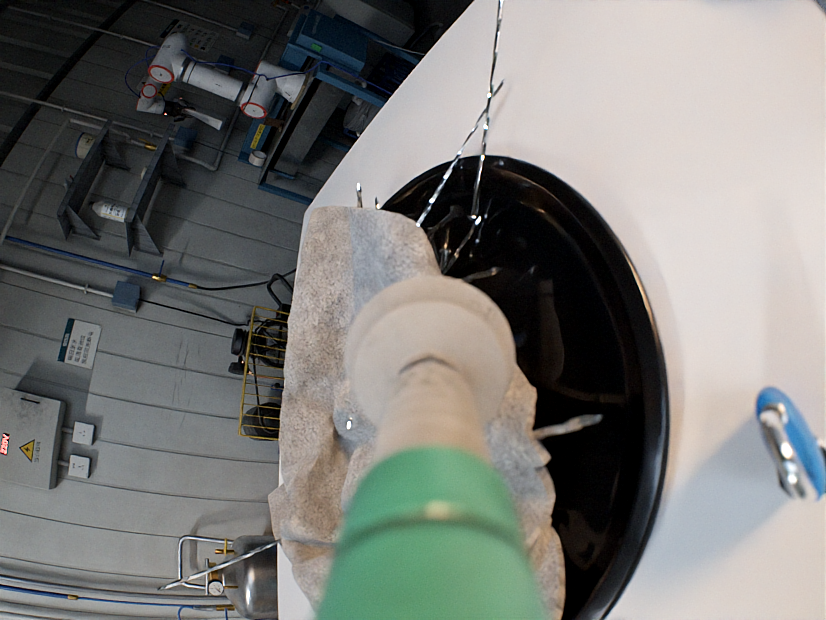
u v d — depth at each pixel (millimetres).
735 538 73
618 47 148
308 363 221
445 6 2270
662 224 122
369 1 2340
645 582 91
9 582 746
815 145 72
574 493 127
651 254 124
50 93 1410
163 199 1704
